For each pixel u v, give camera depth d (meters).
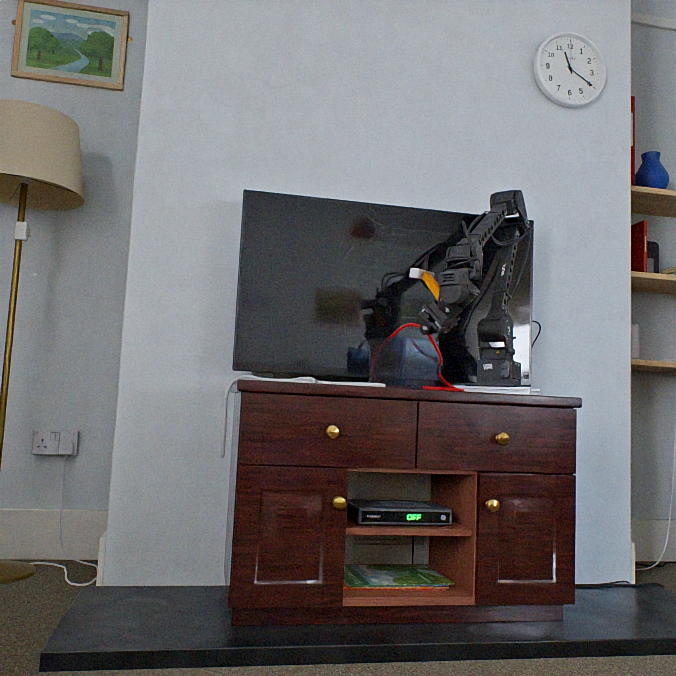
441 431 1.663
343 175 2.101
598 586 2.092
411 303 1.970
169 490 1.912
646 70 2.944
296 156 2.077
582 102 2.251
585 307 2.223
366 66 2.150
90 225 2.422
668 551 2.732
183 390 1.946
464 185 2.179
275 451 1.579
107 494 2.349
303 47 2.115
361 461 1.616
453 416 1.672
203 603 1.733
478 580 1.646
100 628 1.509
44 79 2.422
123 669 1.384
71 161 2.151
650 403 2.797
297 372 1.887
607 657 1.587
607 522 2.167
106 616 1.594
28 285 2.362
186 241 1.987
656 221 2.883
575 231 2.242
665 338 2.839
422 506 1.740
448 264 1.643
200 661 1.414
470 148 2.195
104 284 2.413
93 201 2.432
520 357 2.022
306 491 1.590
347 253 1.946
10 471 2.295
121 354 1.922
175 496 1.914
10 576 1.997
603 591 2.044
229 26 2.074
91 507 2.335
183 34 2.043
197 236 1.995
